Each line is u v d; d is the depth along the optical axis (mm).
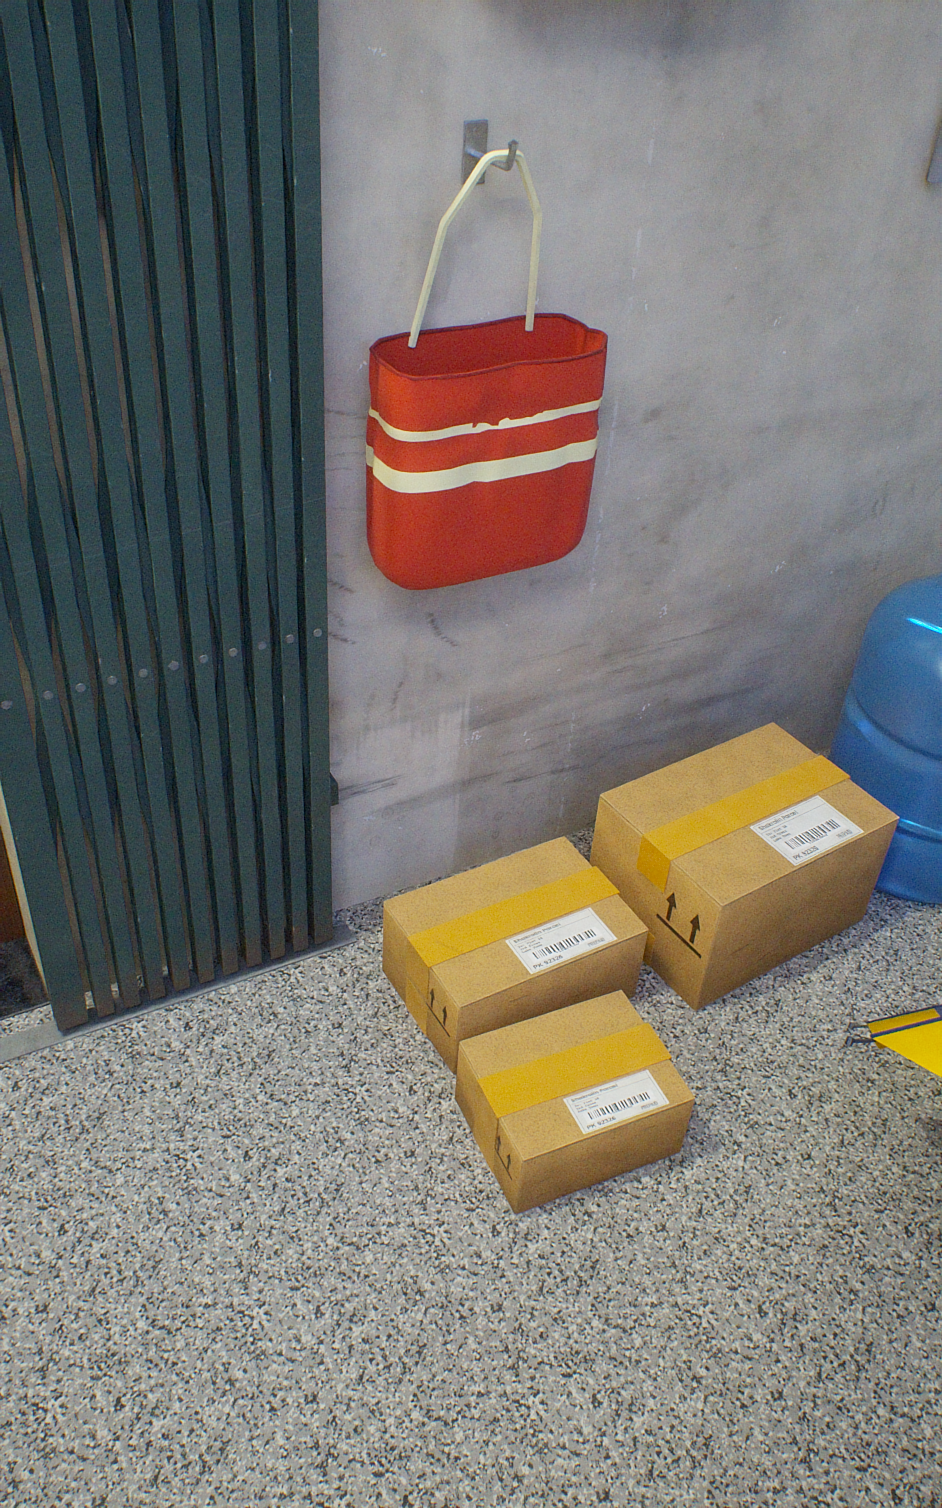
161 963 1408
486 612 1407
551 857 1509
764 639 1668
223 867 1367
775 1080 1423
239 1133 1326
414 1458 1093
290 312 1058
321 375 1085
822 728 1852
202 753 1264
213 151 945
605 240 1203
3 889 1453
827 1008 1508
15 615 1087
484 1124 1291
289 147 969
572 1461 1100
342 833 1502
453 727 1487
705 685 1665
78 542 1076
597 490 1380
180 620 1224
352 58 998
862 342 1440
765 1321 1208
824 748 1885
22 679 1180
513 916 1429
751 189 1248
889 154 1303
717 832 1469
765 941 1493
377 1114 1355
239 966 1495
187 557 1125
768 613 1640
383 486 1161
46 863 1249
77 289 967
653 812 1491
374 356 1114
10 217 899
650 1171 1324
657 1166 1329
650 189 1194
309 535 1173
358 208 1071
